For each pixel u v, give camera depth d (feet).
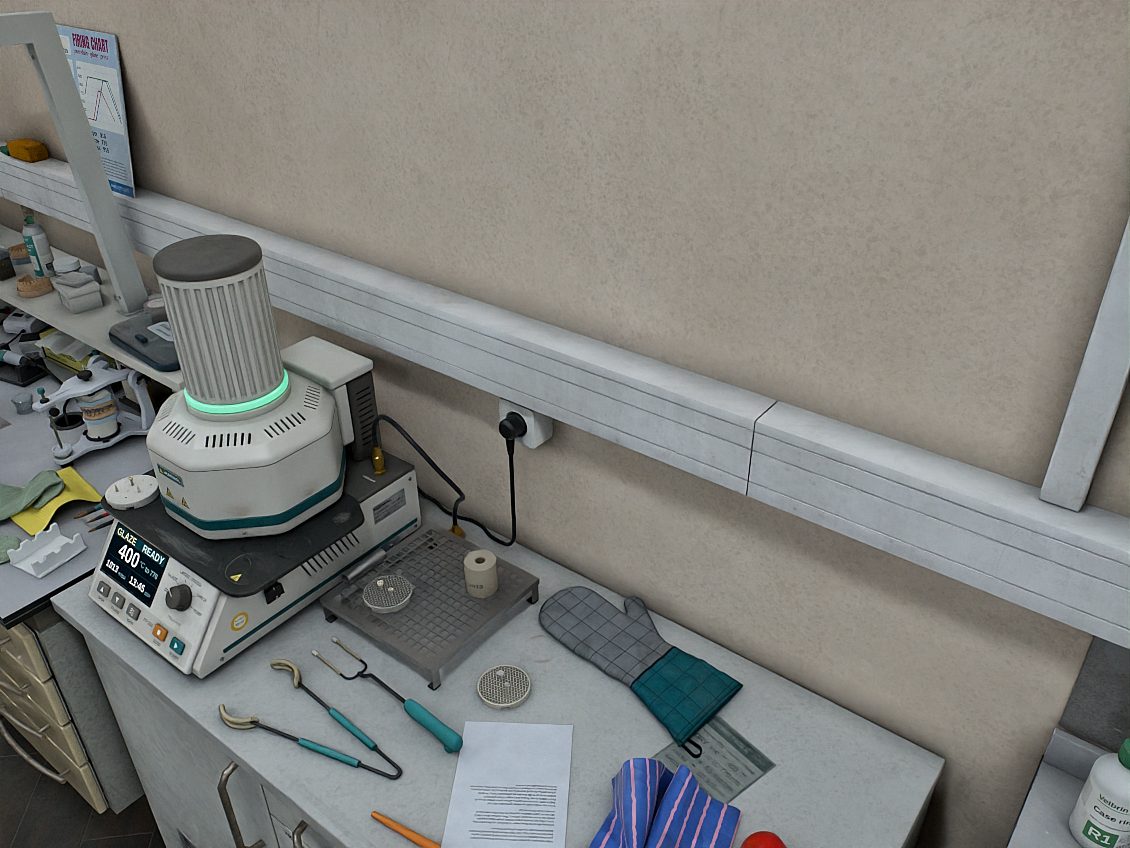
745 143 3.364
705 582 4.474
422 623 4.498
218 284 4.069
